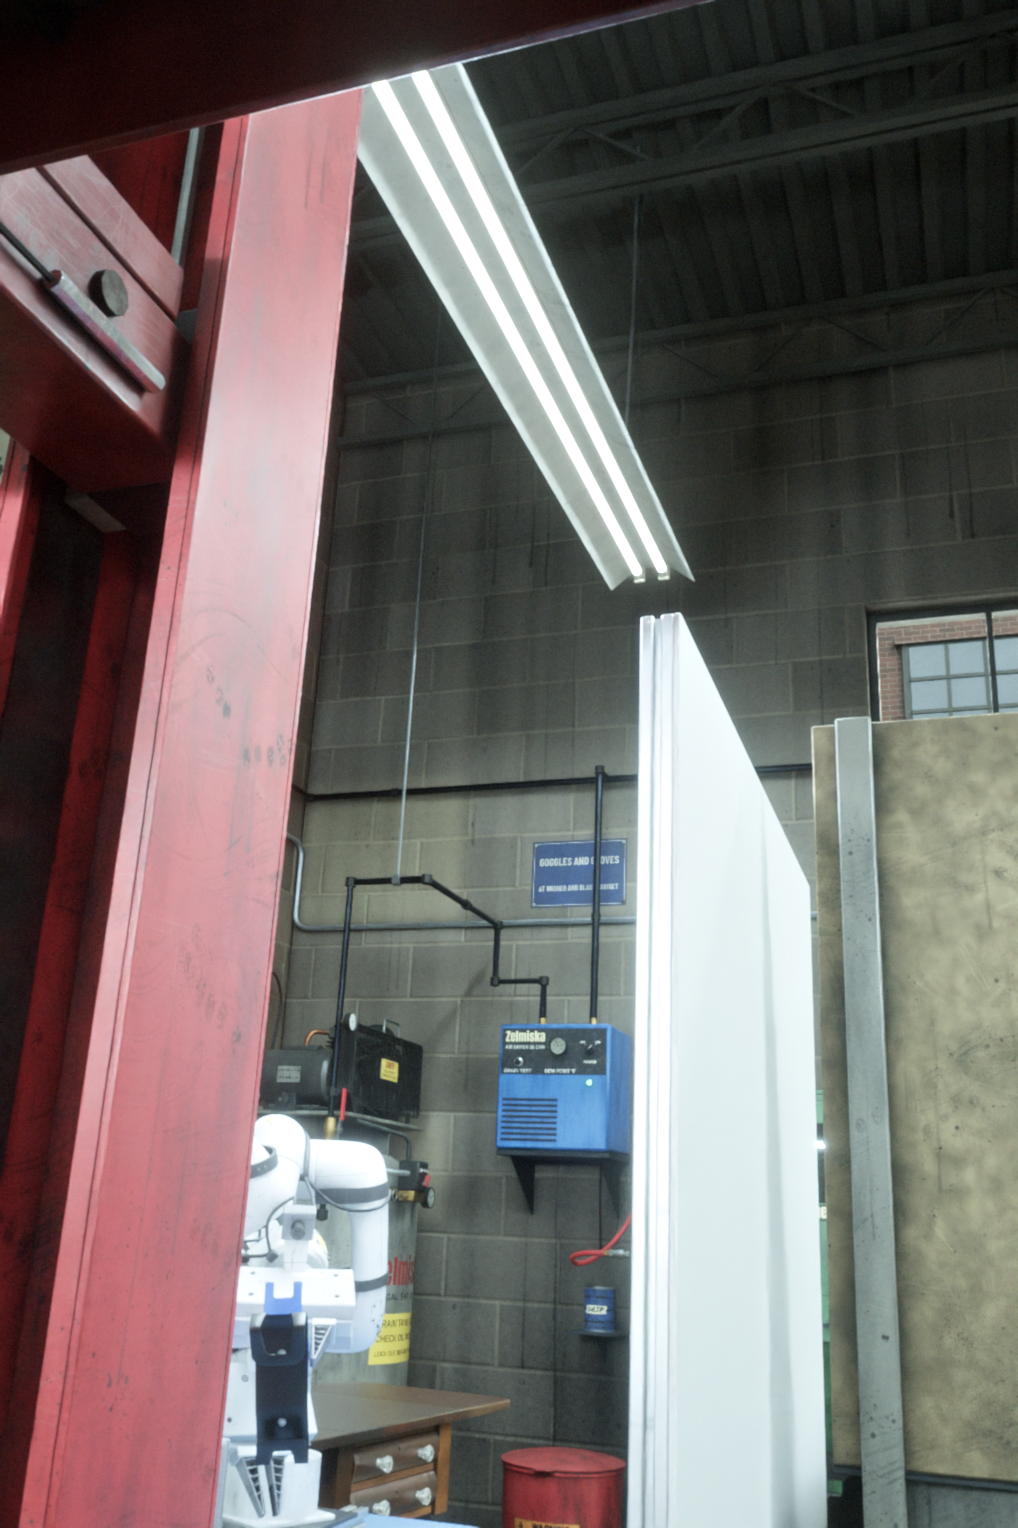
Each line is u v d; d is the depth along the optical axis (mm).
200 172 1333
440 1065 4823
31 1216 1004
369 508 5744
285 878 5170
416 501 5675
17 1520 939
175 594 943
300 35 687
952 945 1480
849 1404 1367
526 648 5270
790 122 4483
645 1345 1002
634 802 4912
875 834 1537
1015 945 1459
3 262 833
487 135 2556
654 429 5409
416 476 5718
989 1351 1342
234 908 977
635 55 4272
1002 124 4468
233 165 1066
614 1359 4312
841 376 5212
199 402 994
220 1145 939
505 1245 4540
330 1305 1412
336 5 686
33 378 920
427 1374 4484
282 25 694
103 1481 794
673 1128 1044
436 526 5600
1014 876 1483
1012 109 3964
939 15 4083
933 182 4678
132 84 718
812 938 4543
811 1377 1740
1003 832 1502
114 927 867
